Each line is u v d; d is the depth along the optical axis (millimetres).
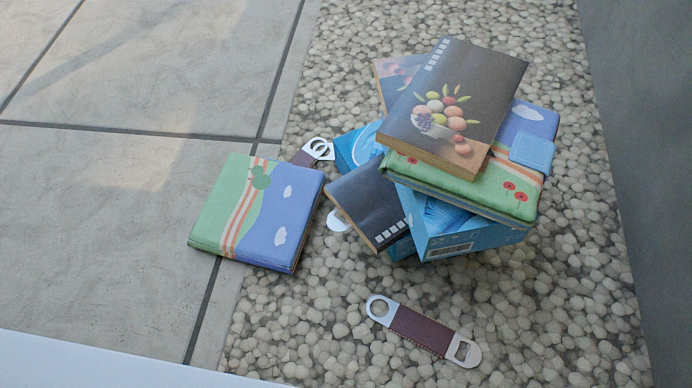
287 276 583
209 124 746
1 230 670
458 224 450
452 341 516
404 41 811
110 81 832
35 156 747
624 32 620
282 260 570
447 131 444
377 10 868
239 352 535
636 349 495
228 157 665
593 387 478
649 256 507
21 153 754
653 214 507
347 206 534
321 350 528
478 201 422
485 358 505
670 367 450
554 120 474
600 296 530
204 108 767
